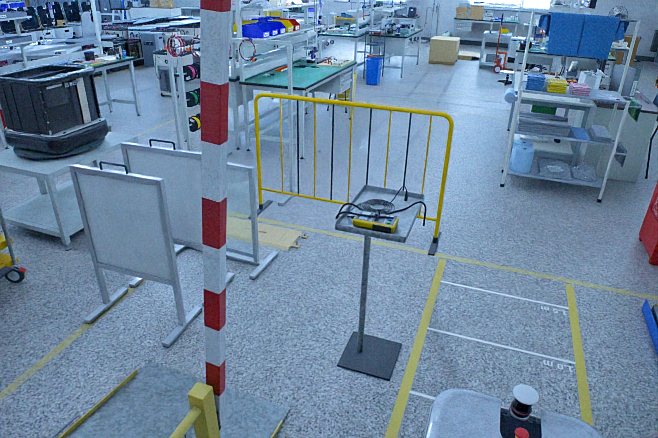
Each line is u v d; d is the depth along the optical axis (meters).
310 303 2.871
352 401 2.212
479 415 1.429
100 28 10.264
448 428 1.393
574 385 2.303
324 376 2.349
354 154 5.237
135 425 2.007
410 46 13.425
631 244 3.567
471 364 2.434
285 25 5.143
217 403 1.053
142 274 2.539
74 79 3.284
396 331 2.657
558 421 1.414
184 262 3.246
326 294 2.955
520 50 7.628
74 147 3.329
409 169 4.867
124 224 2.430
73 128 3.346
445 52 10.618
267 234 3.584
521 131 4.255
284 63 5.761
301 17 11.684
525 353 2.507
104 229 2.499
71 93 3.308
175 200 2.746
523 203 4.191
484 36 10.119
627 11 11.746
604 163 4.708
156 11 14.129
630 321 2.745
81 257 3.272
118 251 2.539
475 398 1.497
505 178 4.705
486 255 3.396
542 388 2.288
